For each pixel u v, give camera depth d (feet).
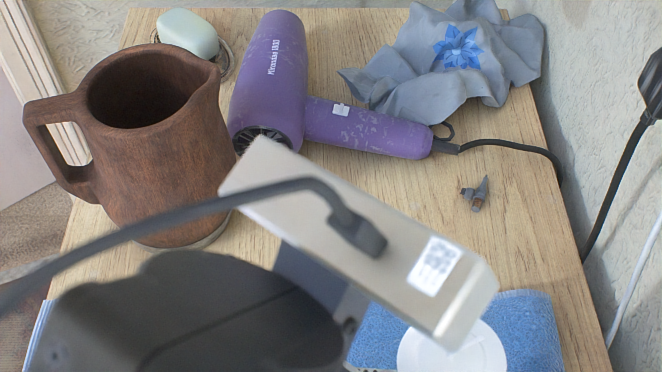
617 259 2.003
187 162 1.696
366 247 0.553
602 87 2.106
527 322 1.786
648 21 1.813
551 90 2.564
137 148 1.596
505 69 2.511
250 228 2.090
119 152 1.613
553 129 2.543
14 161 5.108
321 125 2.178
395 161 2.272
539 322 1.789
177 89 1.871
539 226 2.110
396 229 0.589
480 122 2.393
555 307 1.931
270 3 3.799
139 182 1.694
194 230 1.878
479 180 2.225
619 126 1.988
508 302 1.834
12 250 5.128
